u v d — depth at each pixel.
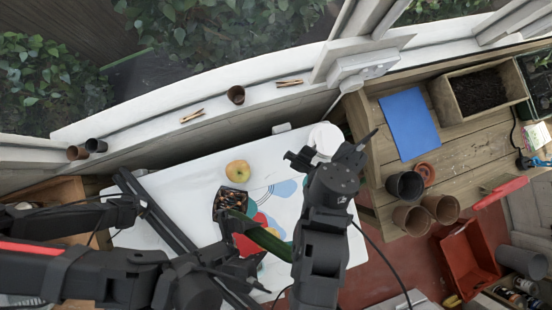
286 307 1.380
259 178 0.596
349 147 0.304
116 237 0.584
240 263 0.280
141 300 0.228
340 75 0.374
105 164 0.587
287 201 0.589
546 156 0.583
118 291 0.216
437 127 0.594
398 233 0.574
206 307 0.235
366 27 0.302
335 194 0.243
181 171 0.597
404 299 1.295
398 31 0.323
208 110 0.512
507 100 0.576
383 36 0.322
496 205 1.420
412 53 0.523
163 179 0.596
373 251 1.405
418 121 0.591
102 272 0.206
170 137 0.553
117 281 0.218
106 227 0.392
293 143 0.602
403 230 0.518
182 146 0.704
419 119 0.592
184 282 0.241
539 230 1.207
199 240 0.584
